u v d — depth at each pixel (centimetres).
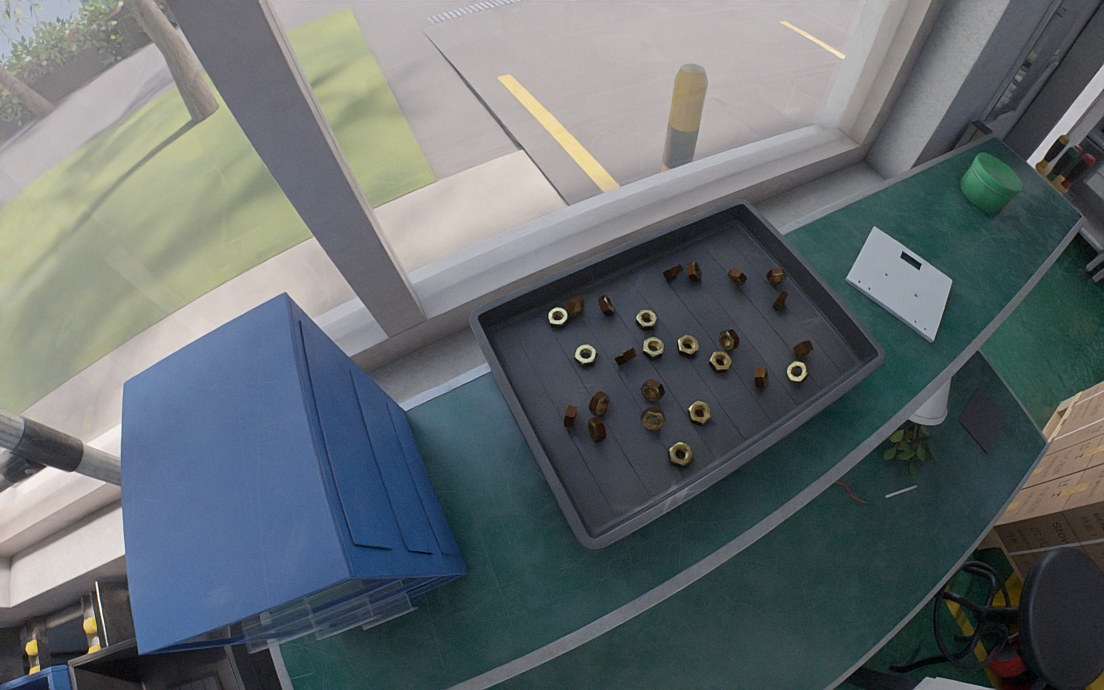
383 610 30.4
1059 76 63.5
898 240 46.7
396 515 23.1
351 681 27.4
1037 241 46.7
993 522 63.8
